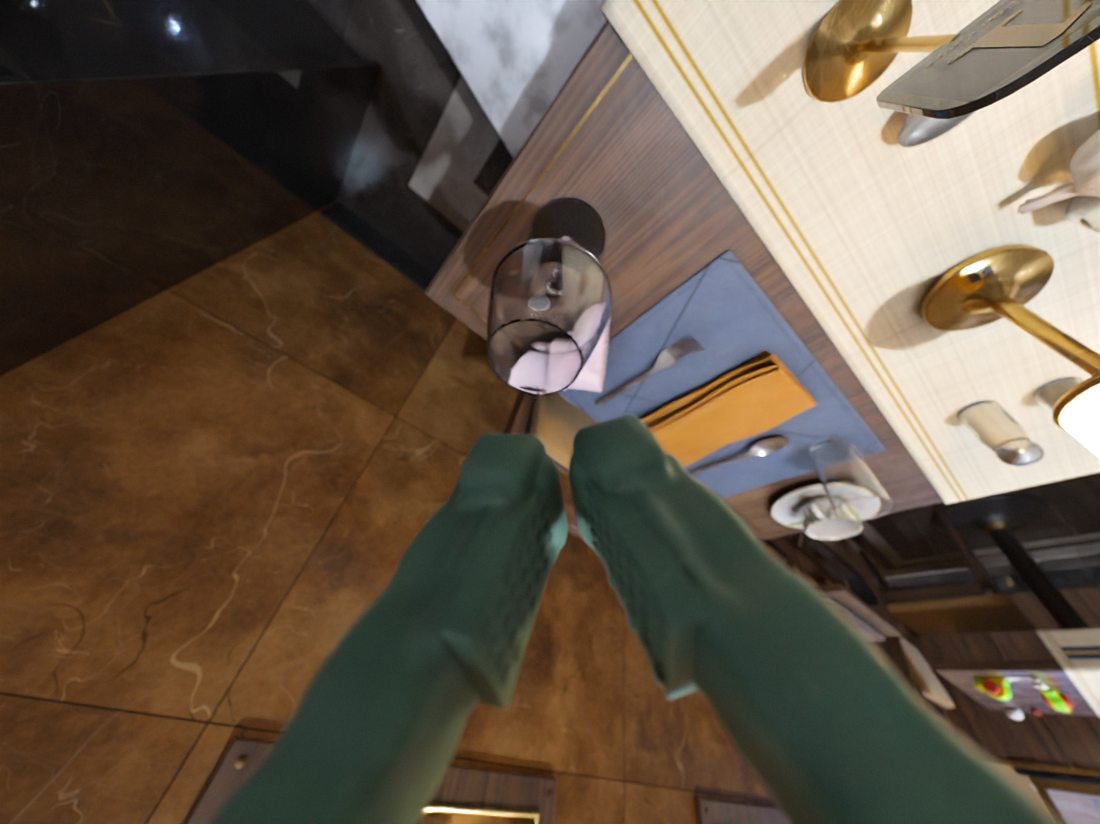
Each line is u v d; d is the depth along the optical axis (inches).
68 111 15.30
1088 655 45.83
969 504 68.50
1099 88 10.13
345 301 38.35
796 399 18.81
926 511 73.08
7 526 18.18
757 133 11.89
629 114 12.03
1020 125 10.90
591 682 36.25
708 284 15.77
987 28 6.57
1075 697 54.26
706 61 10.84
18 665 16.64
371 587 27.47
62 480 20.04
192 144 21.57
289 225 37.95
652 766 36.33
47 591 18.06
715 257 15.01
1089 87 10.15
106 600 19.12
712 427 21.30
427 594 2.12
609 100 11.85
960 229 13.05
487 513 2.50
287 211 35.83
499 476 2.53
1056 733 72.00
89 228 19.31
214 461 24.82
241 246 32.72
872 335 16.49
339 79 29.84
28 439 19.93
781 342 17.34
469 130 36.92
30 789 15.49
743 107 11.47
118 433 22.37
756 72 10.87
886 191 12.55
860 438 21.23
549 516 2.87
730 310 16.53
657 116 11.97
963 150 11.49
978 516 69.83
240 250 32.98
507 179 13.97
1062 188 11.07
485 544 2.27
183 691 19.37
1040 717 74.49
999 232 12.95
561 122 12.45
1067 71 10.00
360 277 41.30
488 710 28.80
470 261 16.68
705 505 2.32
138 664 18.83
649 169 13.08
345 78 30.46
